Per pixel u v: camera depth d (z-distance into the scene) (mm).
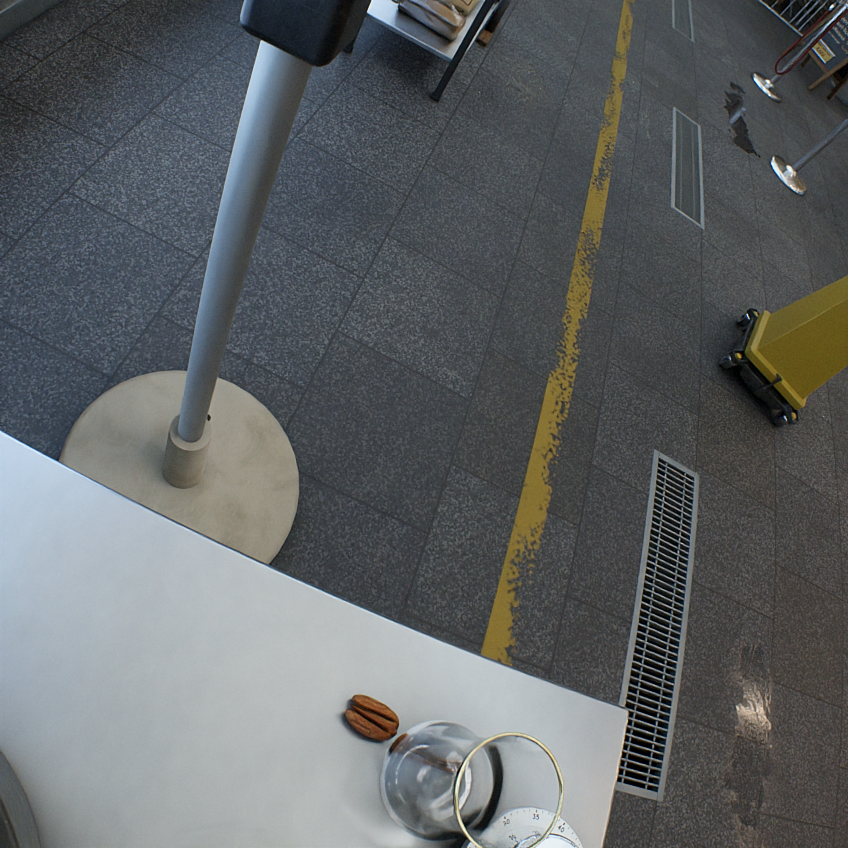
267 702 287
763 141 3569
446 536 1471
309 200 1754
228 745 270
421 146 2069
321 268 1664
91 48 1677
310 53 392
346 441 1472
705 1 4691
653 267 2327
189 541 306
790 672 1739
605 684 1466
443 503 1506
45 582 267
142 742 255
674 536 1788
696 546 1792
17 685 243
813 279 2968
